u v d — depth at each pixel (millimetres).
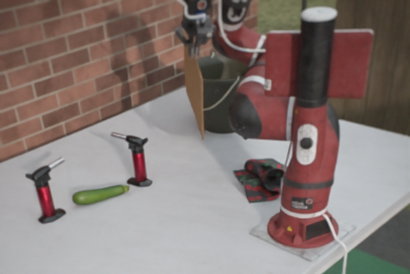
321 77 1458
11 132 2483
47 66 2501
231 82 2215
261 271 1613
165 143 2337
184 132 2412
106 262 1695
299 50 1453
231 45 1857
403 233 3105
